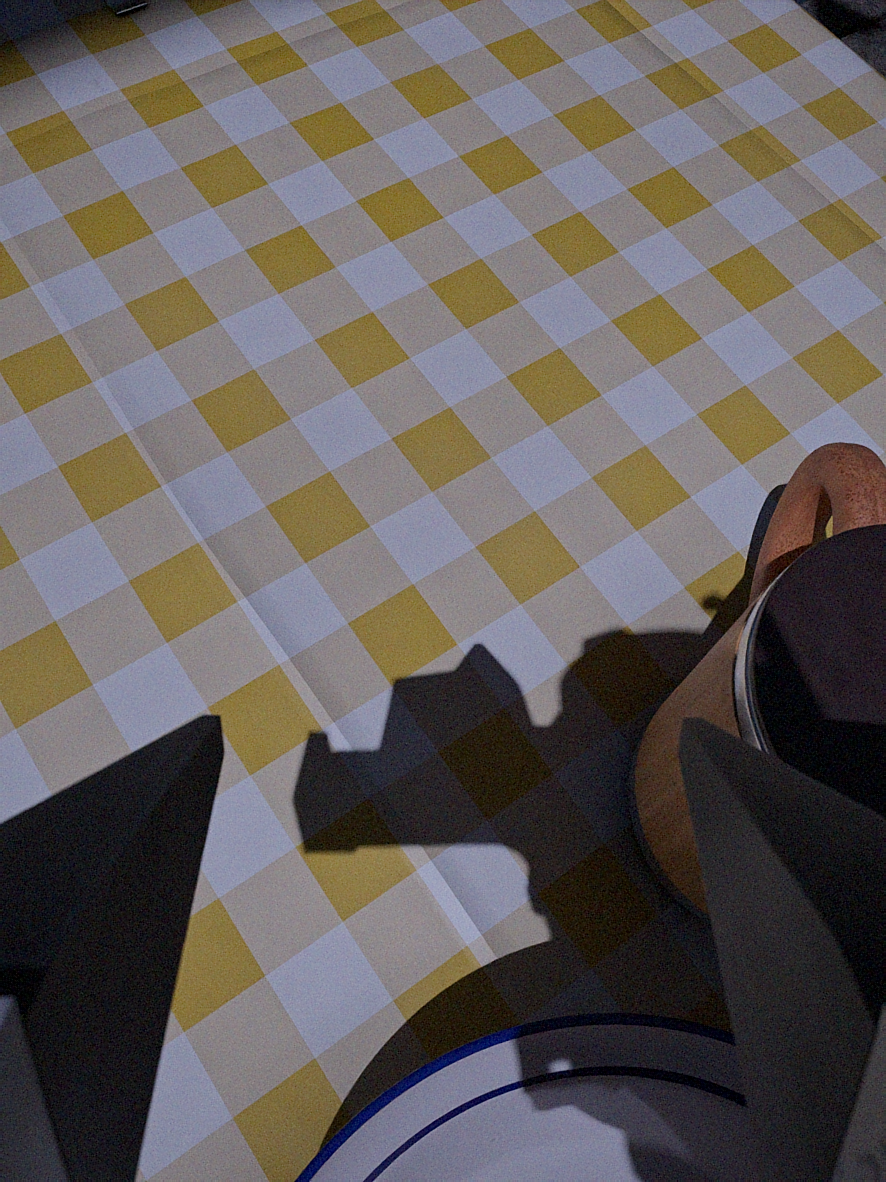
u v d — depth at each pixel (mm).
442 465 343
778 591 210
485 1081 224
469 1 450
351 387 354
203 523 326
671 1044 228
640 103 431
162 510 326
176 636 309
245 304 365
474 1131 230
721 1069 229
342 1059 262
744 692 206
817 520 274
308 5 440
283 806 289
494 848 289
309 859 284
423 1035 267
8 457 330
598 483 346
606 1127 244
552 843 292
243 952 272
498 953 277
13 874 86
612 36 449
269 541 325
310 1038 264
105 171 387
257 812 288
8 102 398
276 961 272
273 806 289
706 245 398
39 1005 72
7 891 83
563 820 295
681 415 361
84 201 379
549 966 277
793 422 364
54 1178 74
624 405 361
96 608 310
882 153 432
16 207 375
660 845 270
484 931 279
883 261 403
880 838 94
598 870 290
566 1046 227
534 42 442
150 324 358
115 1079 88
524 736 305
